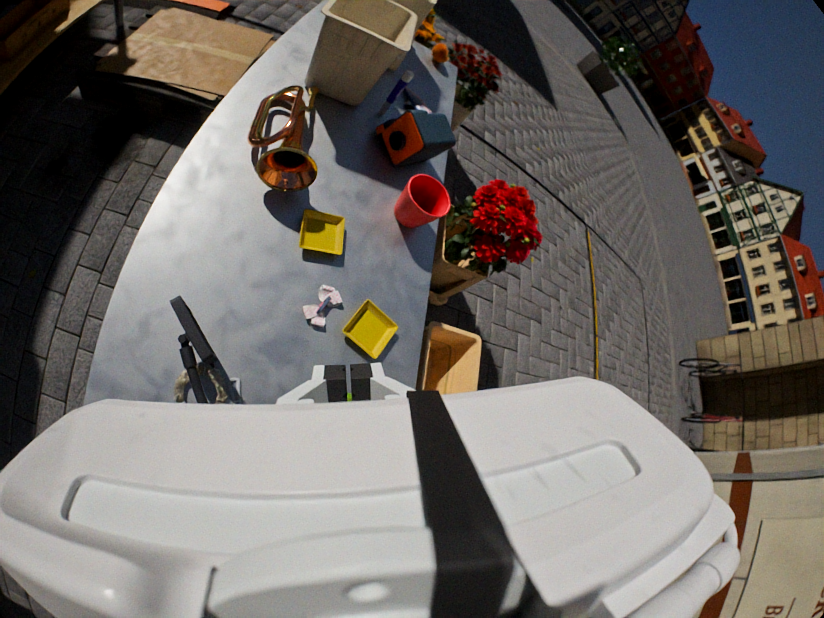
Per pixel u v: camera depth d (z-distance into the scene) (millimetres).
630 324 2673
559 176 2391
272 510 51
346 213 615
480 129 1876
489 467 65
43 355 520
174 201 430
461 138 1728
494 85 1146
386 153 705
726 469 1292
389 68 783
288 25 1208
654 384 2910
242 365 457
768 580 526
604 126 4246
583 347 2007
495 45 2567
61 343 566
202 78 780
